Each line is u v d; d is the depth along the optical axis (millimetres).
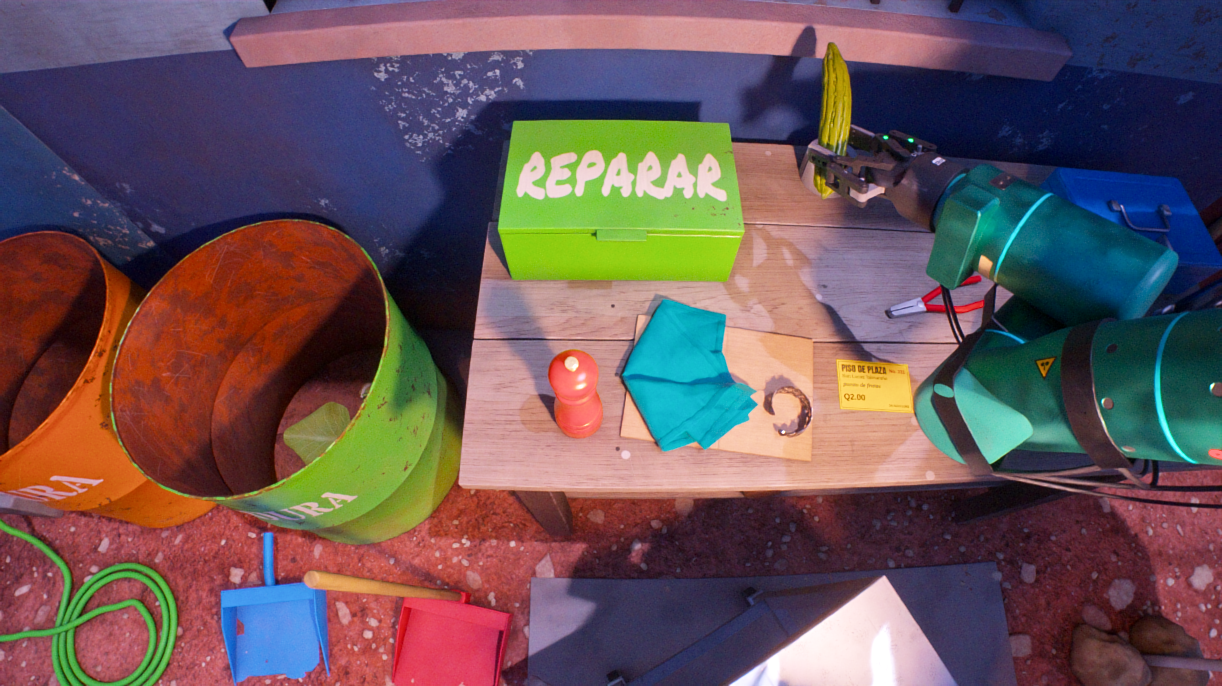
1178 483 1424
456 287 1408
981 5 733
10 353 1181
